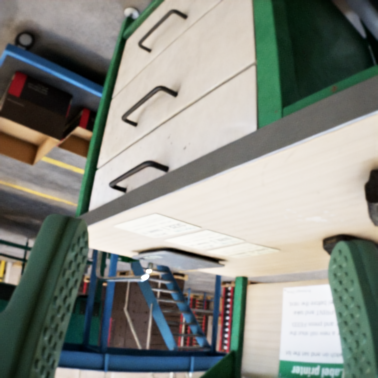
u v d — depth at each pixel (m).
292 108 0.385
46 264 0.079
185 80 0.662
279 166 0.371
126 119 0.775
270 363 1.027
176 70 0.710
